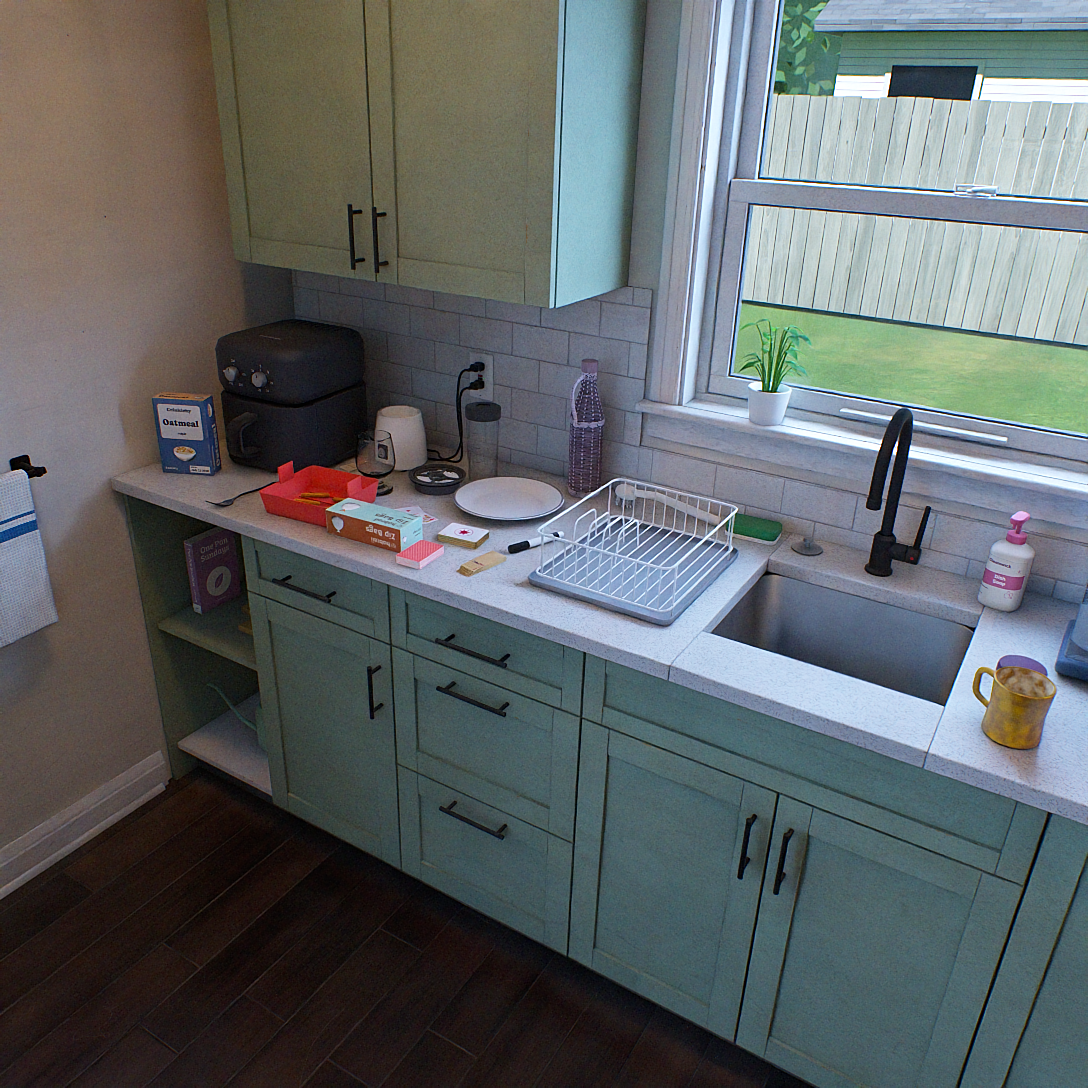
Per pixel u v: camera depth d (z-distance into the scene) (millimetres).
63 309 2022
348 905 2238
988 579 1743
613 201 1895
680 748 1633
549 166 1686
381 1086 1834
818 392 1990
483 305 2250
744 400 2075
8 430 1985
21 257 1918
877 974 1593
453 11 1686
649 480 2181
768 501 2043
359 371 2311
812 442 1912
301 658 2129
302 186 2011
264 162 2043
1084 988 1400
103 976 2042
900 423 1627
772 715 1479
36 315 1975
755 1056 1913
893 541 1839
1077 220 1639
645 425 2148
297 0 1851
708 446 2069
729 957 1749
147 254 2161
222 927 2169
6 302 1915
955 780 1382
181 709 2570
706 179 1886
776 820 1579
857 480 1921
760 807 1587
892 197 1779
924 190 1790
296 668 2152
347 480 2149
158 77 2075
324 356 2185
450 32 1703
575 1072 1872
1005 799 1351
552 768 1817
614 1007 2008
